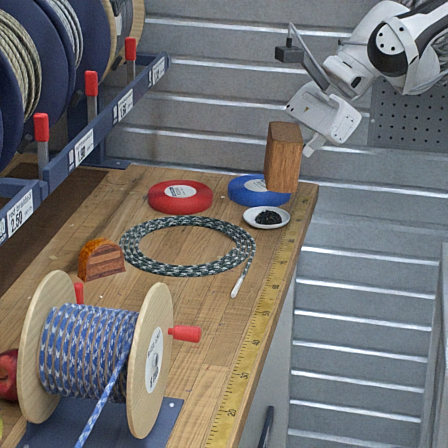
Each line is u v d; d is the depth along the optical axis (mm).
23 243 2002
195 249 1997
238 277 1894
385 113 2215
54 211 2143
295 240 2040
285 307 2426
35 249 1979
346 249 2402
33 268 1910
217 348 1667
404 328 2449
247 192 2200
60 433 1446
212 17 2242
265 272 1915
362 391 2544
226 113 2324
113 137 2409
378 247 2378
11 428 1465
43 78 1775
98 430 1453
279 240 2042
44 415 1431
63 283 1446
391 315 2442
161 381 1459
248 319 1755
